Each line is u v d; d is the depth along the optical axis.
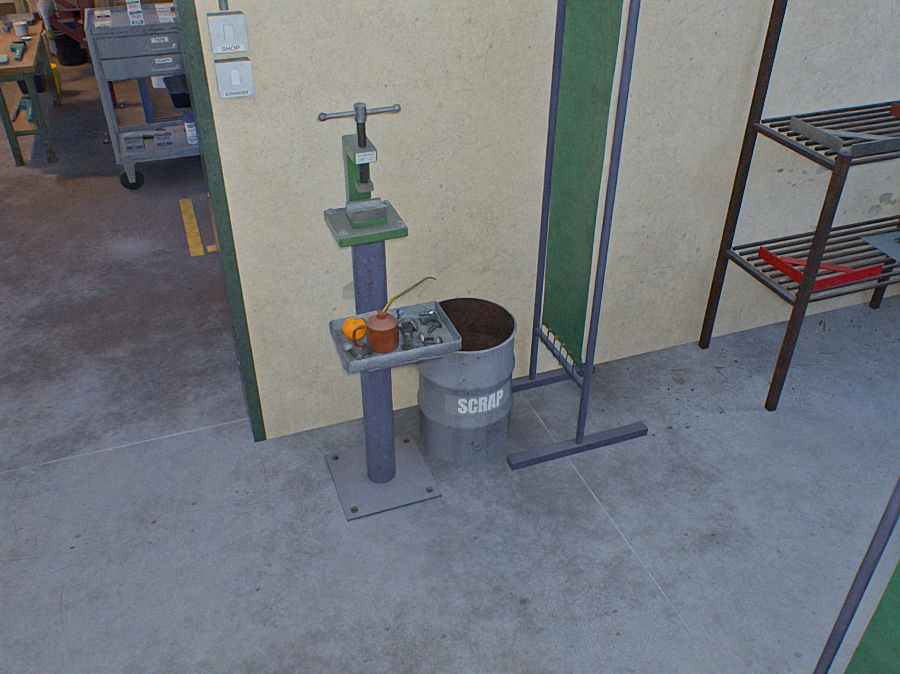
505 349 2.414
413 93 2.231
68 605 2.154
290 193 2.262
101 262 3.690
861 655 1.592
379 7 2.075
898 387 2.949
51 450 2.652
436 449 2.611
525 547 2.324
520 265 2.682
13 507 2.443
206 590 2.195
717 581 2.227
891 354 3.119
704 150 2.693
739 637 2.081
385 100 2.214
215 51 1.956
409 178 2.367
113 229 3.962
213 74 2.021
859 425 2.773
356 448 2.649
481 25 2.195
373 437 2.410
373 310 2.154
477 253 2.595
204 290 3.490
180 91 5.084
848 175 2.992
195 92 2.025
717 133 2.674
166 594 2.184
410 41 2.150
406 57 2.170
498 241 2.599
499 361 2.417
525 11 2.217
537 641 2.069
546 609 2.149
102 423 2.765
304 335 2.532
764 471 2.585
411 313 2.192
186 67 2.095
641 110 2.521
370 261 2.069
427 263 2.549
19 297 3.437
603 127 2.109
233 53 2.011
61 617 2.123
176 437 2.707
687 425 2.769
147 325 3.264
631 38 1.915
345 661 2.020
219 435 2.716
